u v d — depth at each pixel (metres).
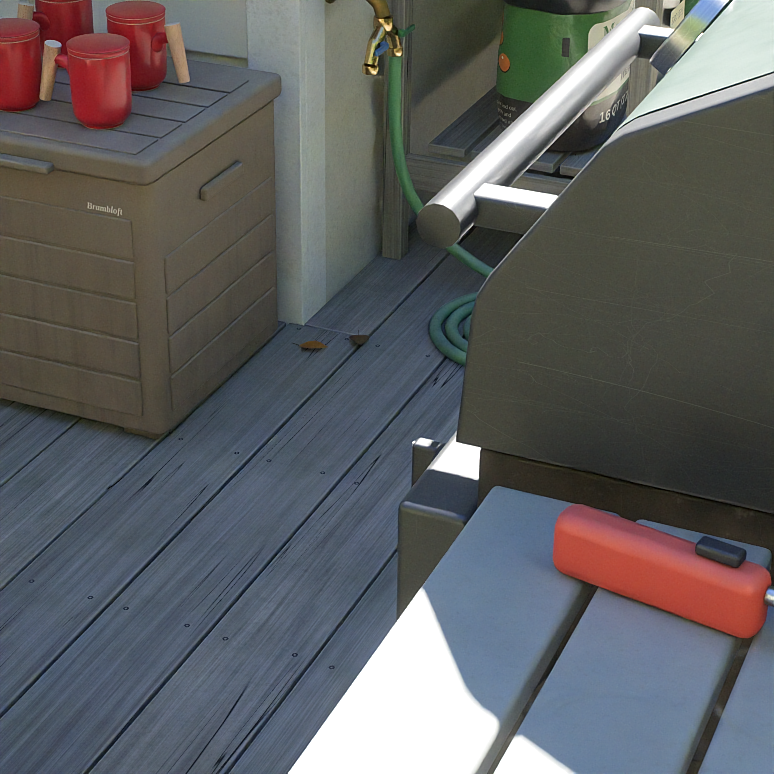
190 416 2.718
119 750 2.040
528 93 3.047
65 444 2.639
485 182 1.041
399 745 0.735
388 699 0.761
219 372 2.754
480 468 0.949
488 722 0.749
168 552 2.394
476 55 3.550
